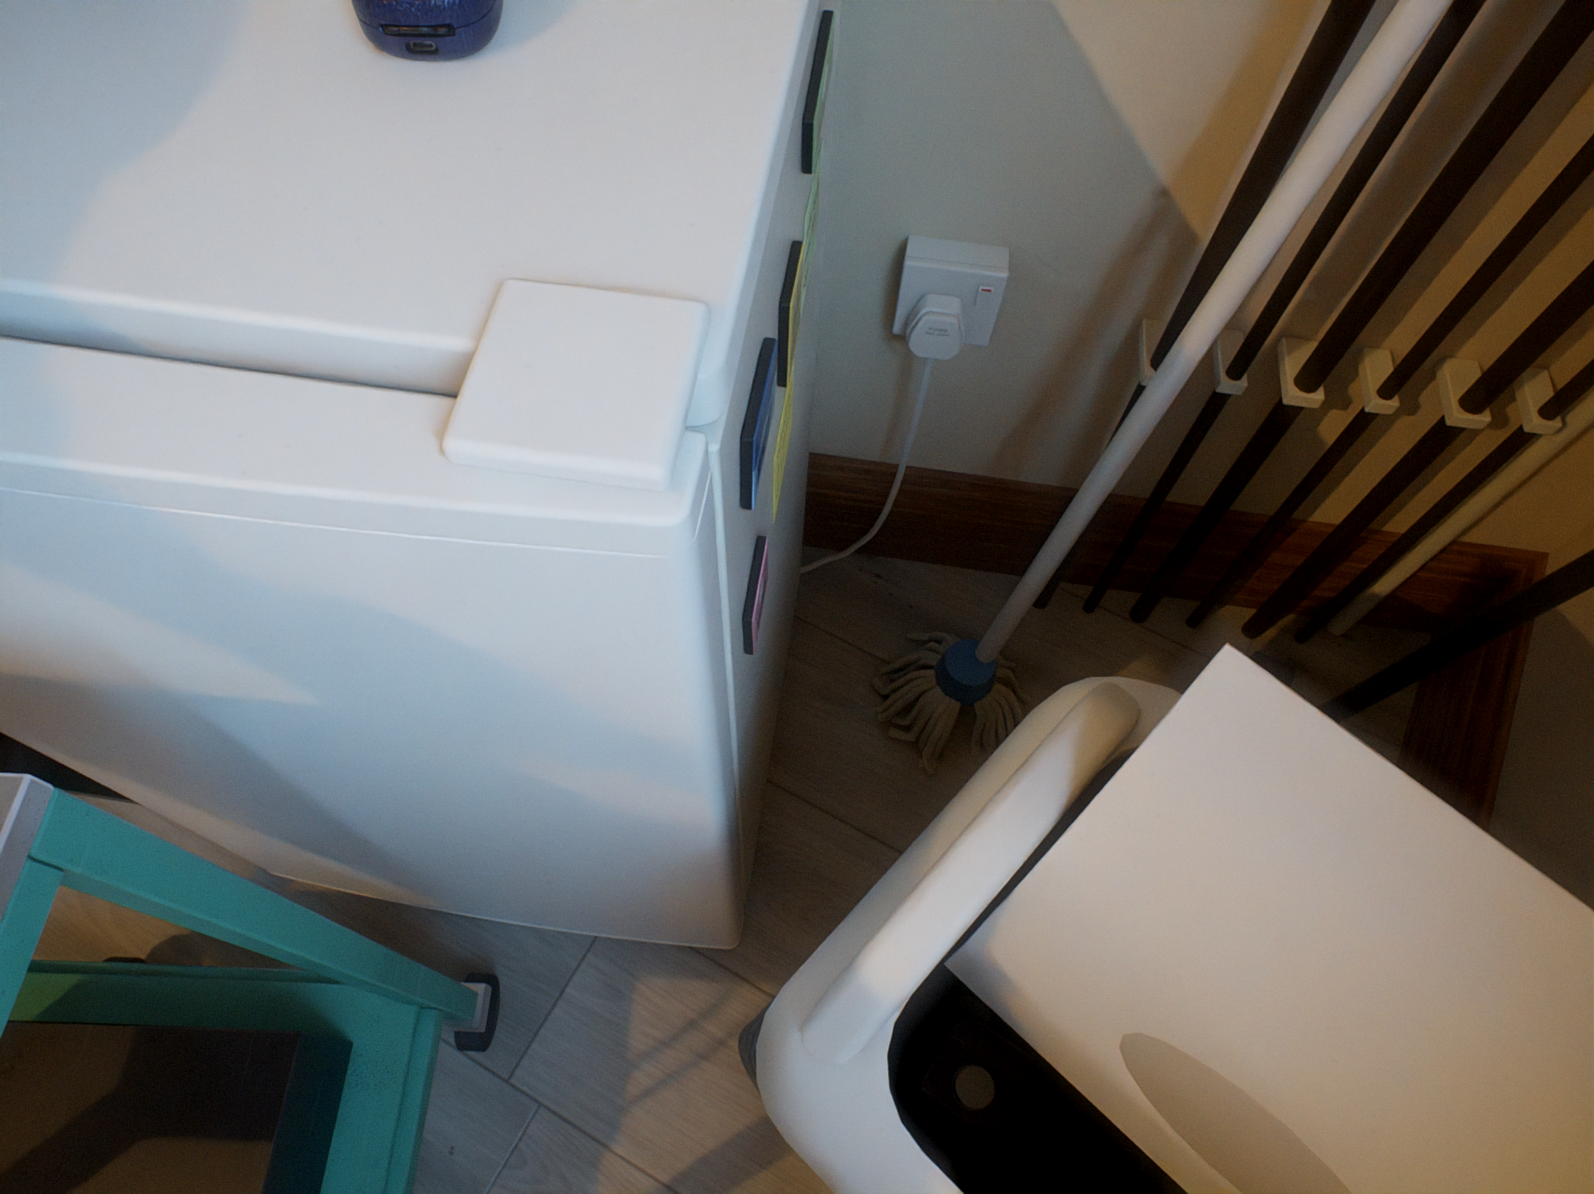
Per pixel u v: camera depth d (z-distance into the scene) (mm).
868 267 876
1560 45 575
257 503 311
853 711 1163
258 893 520
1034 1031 520
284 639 411
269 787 649
